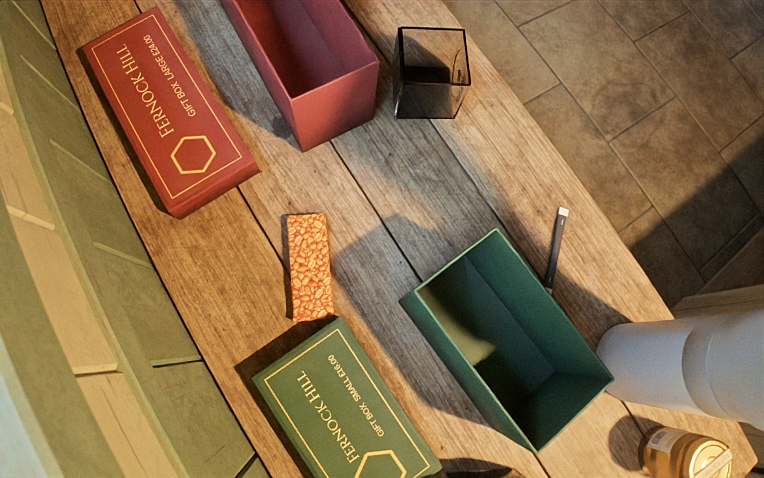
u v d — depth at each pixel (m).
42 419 0.157
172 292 0.454
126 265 0.392
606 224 0.521
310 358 0.421
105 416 0.230
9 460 0.145
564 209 0.515
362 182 0.505
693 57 1.687
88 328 0.267
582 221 0.519
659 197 1.501
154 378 0.305
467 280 0.484
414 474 0.403
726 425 0.474
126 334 0.302
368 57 0.429
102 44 0.483
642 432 0.466
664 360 0.364
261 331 0.453
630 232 1.455
